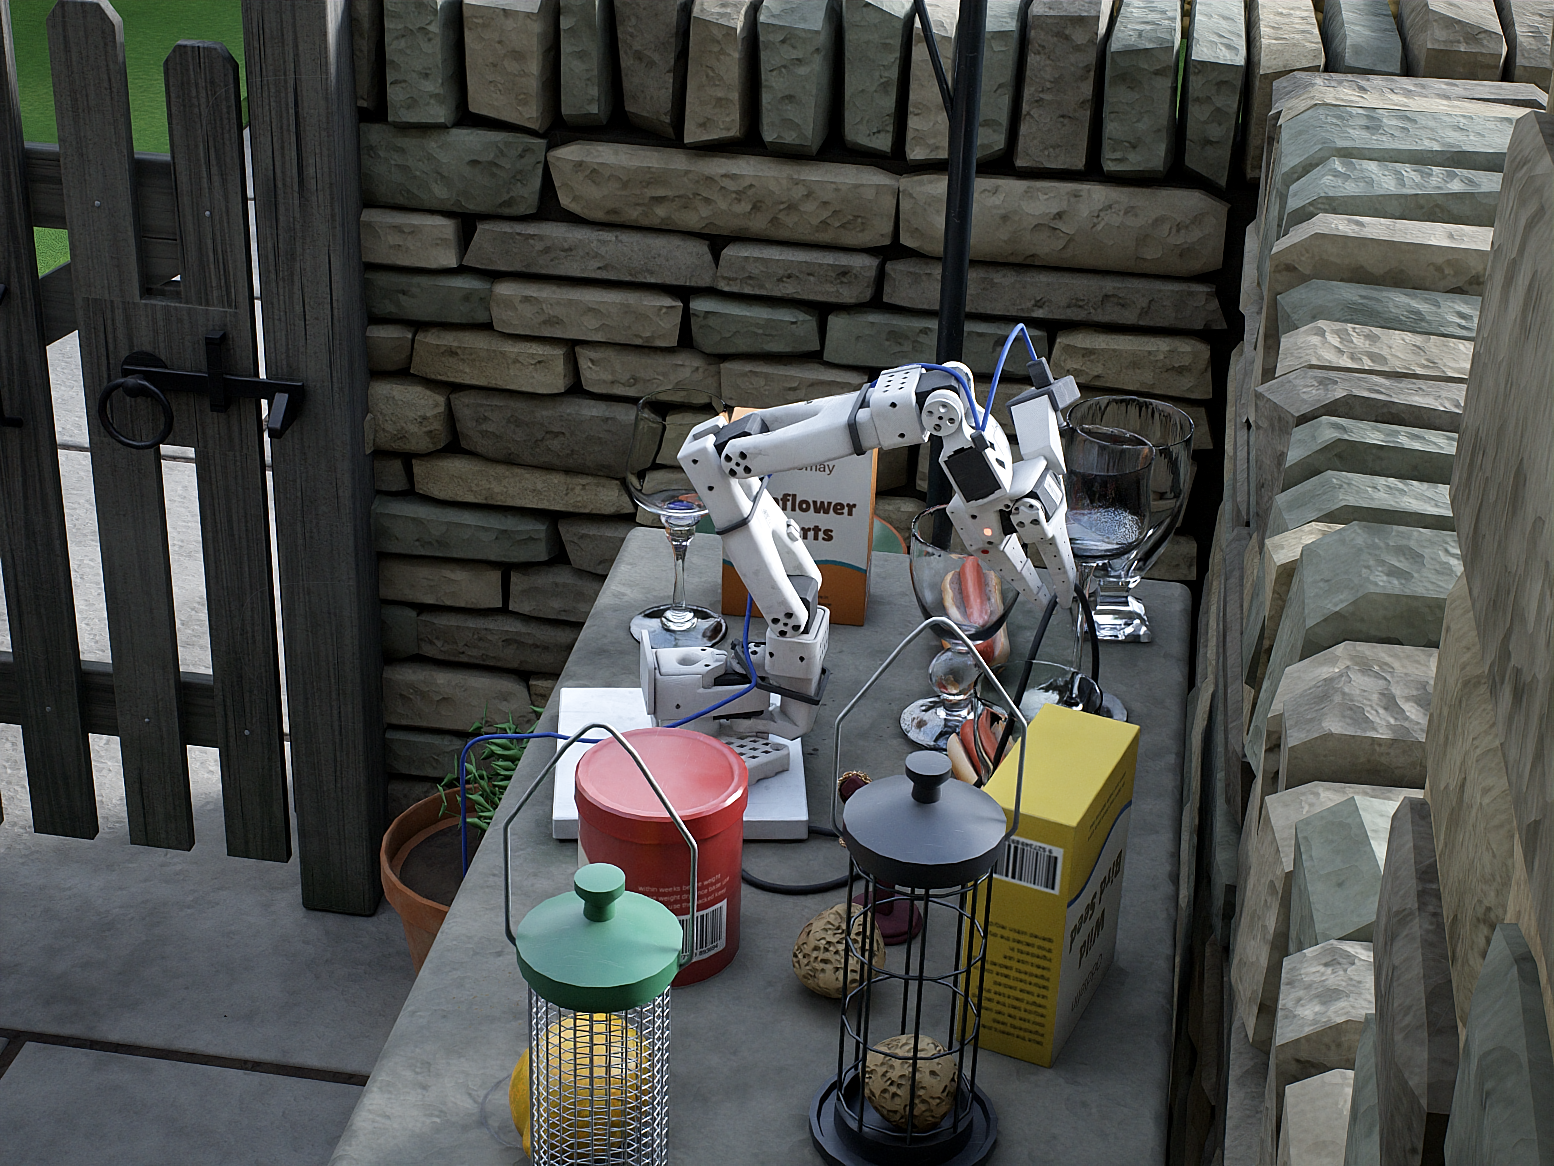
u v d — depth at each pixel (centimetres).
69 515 378.6
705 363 264.2
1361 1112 75.6
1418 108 216.5
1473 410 65.3
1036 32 244.1
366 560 276.1
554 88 255.2
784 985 157.4
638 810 151.1
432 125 256.4
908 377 162.9
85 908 293.6
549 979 120.9
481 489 274.3
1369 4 252.3
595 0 246.5
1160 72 241.5
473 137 256.5
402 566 280.3
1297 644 144.6
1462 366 174.3
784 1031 153.4
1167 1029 155.5
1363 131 210.5
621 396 267.7
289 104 249.2
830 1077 148.0
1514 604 56.3
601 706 181.5
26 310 264.2
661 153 254.9
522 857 168.4
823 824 173.0
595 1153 125.8
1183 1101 187.8
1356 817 118.8
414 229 261.0
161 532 274.4
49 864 301.0
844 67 248.7
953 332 228.3
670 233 259.6
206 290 260.1
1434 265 186.1
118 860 302.2
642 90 252.3
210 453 268.8
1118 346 255.1
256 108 250.0
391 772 293.7
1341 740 129.6
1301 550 147.1
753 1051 151.7
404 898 261.0
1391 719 130.5
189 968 284.5
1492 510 60.4
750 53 250.7
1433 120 211.8
